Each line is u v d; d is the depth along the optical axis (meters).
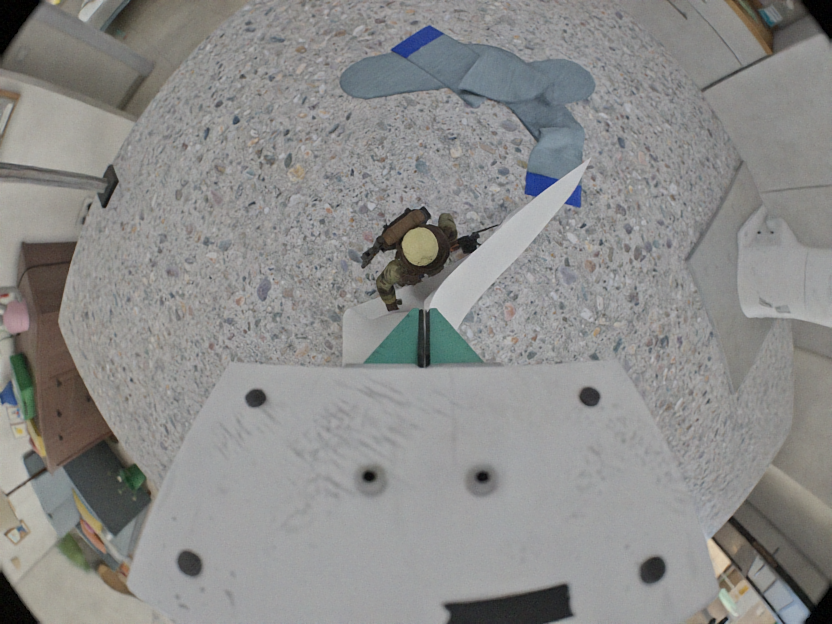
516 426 0.063
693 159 0.281
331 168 0.299
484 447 0.059
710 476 0.366
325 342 0.328
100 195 0.285
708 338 0.321
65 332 0.340
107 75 0.639
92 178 0.246
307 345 0.329
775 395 0.340
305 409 0.068
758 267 0.246
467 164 0.297
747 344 0.310
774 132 0.372
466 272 0.188
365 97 0.283
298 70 0.277
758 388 0.336
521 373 0.077
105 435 1.139
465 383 0.075
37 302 0.389
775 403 0.343
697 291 0.311
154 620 1.156
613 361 0.078
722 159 0.275
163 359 0.337
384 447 0.060
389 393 0.073
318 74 0.279
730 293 0.298
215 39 0.259
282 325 0.326
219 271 0.317
